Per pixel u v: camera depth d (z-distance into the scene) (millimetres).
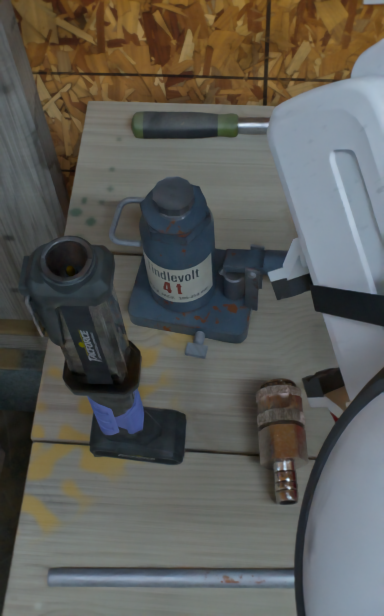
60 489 818
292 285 393
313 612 140
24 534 799
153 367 875
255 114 1029
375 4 911
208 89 1051
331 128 320
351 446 140
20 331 1548
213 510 800
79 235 959
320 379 393
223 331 866
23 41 1005
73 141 1166
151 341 889
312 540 144
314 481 151
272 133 354
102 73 1042
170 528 794
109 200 980
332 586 134
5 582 1636
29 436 1777
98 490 816
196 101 1072
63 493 816
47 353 889
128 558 783
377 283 327
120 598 767
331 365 865
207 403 853
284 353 874
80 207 977
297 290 394
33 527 802
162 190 756
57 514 807
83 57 1020
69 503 811
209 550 783
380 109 298
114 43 995
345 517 134
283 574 754
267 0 919
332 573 134
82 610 763
